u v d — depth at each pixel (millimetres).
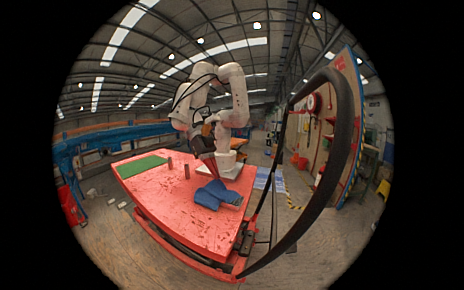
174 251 378
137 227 584
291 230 111
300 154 2551
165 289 162
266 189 580
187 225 217
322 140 1331
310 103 1585
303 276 195
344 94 51
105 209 554
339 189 758
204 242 175
